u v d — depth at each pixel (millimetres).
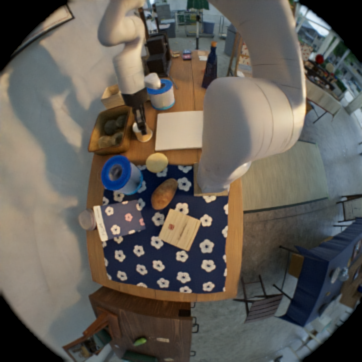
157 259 358
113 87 426
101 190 418
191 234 356
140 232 380
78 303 280
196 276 339
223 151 116
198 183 376
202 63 560
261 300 537
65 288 248
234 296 309
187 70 543
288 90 68
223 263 343
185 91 497
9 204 130
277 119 73
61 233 352
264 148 90
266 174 1131
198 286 329
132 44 154
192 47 1706
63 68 221
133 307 293
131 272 349
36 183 245
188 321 247
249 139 82
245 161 105
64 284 254
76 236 435
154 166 413
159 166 412
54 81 209
